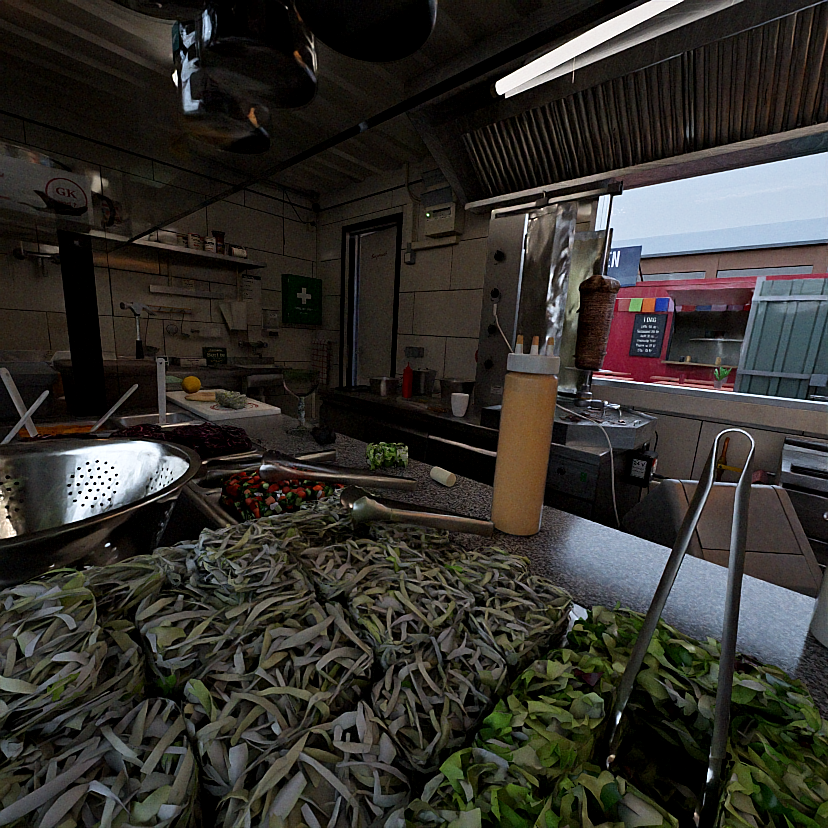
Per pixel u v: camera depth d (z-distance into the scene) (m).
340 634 0.253
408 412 1.922
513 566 0.406
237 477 0.584
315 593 0.278
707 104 1.430
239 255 2.794
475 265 2.416
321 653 0.245
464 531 0.482
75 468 0.570
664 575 0.200
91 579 0.252
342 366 3.442
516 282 1.708
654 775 0.237
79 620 0.210
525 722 0.209
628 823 0.144
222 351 2.975
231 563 0.243
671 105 1.471
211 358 2.934
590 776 0.158
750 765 0.208
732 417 1.626
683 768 0.246
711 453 0.189
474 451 1.689
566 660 0.255
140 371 1.113
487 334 1.834
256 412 1.129
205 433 0.764
